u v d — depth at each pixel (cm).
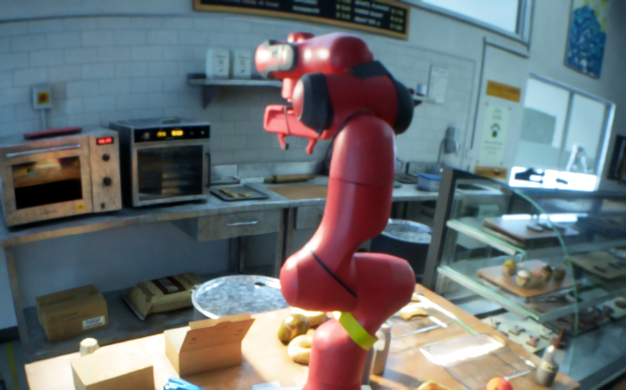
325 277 83.3
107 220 239.5
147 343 138.6
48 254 300.7
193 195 263.5
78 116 263.5
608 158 527.7
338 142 74.8
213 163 316.9
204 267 356.9
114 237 315.2
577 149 418.4
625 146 533.5
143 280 340.8
